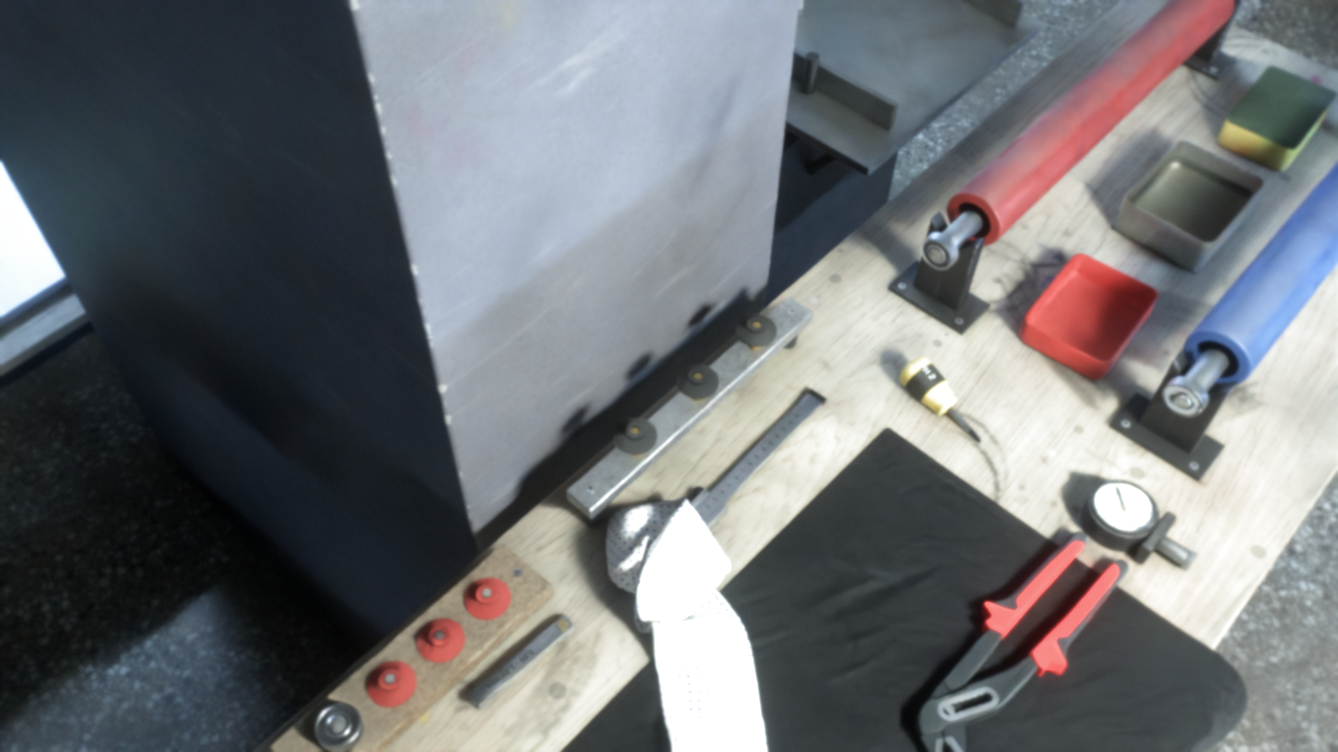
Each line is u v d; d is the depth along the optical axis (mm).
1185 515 1046
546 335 965
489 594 964
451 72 715
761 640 970
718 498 1048
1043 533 1034
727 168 1040
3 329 1958
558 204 876
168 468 2090
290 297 1019
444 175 761
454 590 979
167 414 1827
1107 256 1238
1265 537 1033
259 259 1017
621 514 1019
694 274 1104
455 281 832
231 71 807
